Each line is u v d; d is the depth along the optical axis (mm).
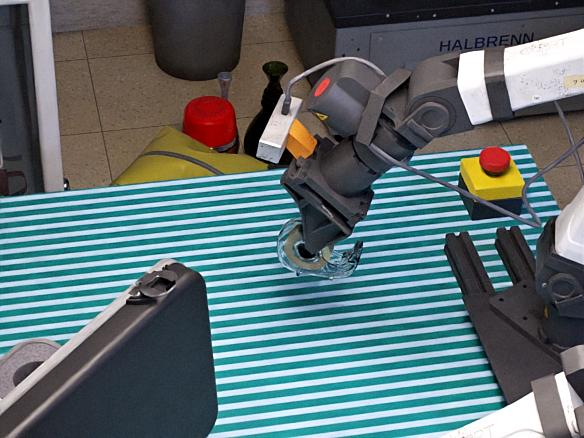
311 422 1761
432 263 1979
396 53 3327
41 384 1404
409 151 1652
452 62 1628
